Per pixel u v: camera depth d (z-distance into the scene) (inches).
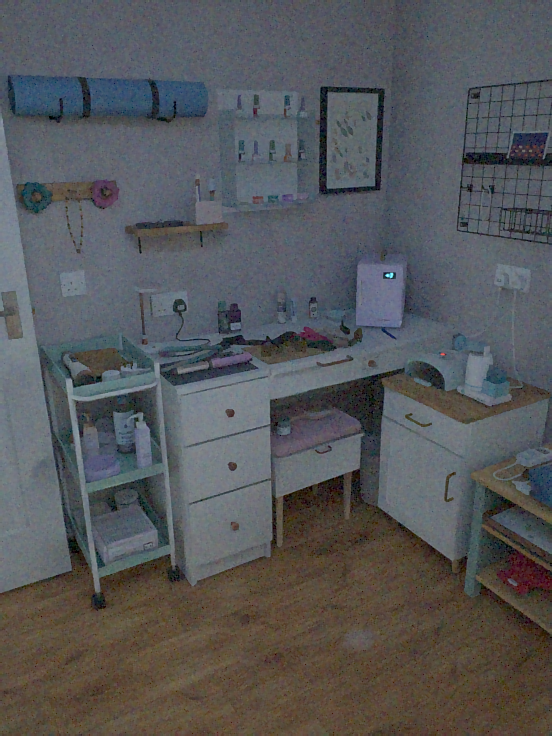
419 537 95.69
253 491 85.33
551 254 81.48
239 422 80.78
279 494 89.47
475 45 85.66
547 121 78.46
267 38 88.17
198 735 64.16
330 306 107.69
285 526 98.94
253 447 83.13
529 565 79.92
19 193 77.06
